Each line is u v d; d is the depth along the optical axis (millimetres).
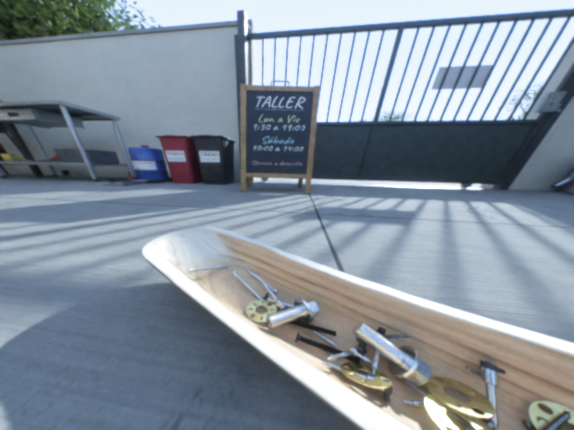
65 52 1994
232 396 143
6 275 289
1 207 721
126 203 851
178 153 1725
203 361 168
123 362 166
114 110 2215
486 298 260
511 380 133
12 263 324
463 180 1974
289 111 1195
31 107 1598
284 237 473
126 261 339
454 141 1833
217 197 1068
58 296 246
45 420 127
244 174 1288
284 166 1279
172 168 1819
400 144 1912
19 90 2263
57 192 1122
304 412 134
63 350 175
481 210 867
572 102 1617
